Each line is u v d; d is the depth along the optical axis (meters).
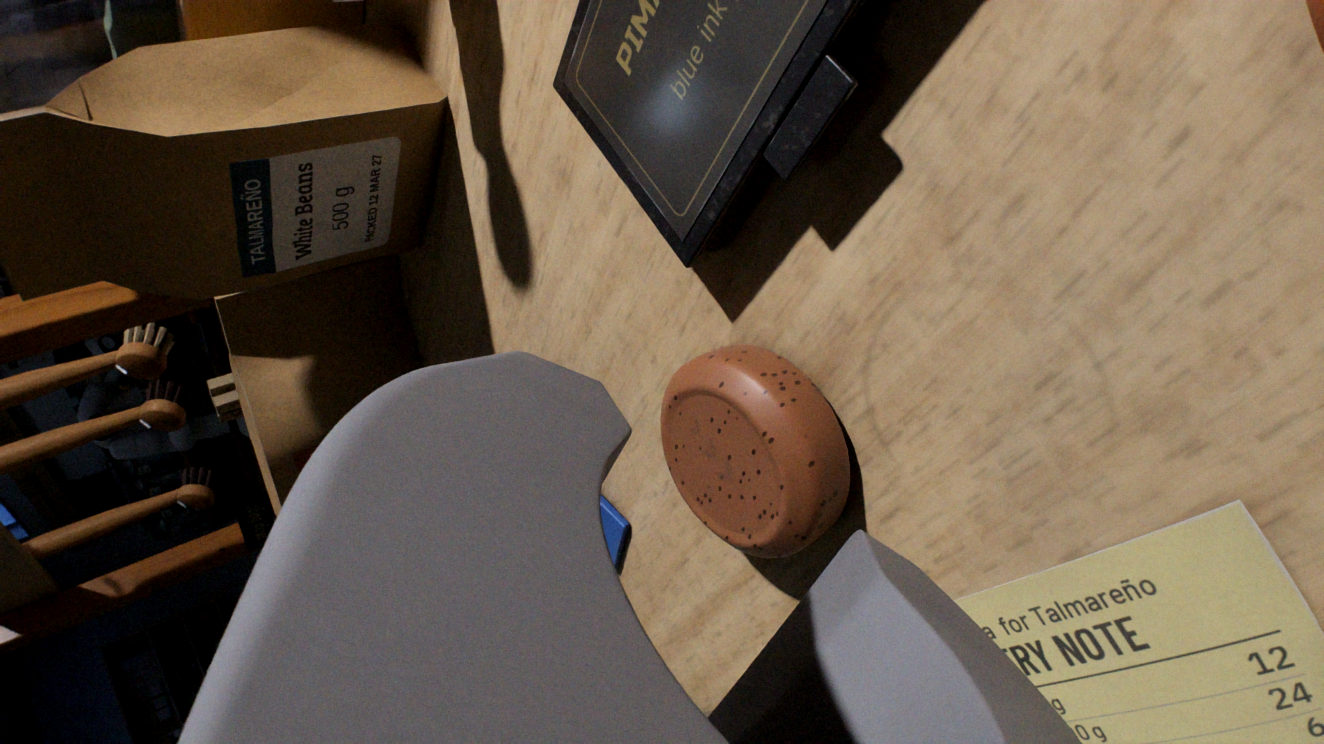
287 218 0.301
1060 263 0.128
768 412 0.174
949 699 0.071
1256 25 0.092
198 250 0.289
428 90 0.302
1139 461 0.127
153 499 0.781
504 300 0.321
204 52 0.265
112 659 4.679
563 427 0.077
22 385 0.534
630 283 0.239
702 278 0.209
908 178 0.148
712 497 0.201
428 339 0.421
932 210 0.146
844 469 0.179
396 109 0.289
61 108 0.229
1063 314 0.131
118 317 0.462
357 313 0.417
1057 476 0.141
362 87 0.289
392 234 0.354
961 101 0.133
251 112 0.259
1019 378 0.142
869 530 0.188
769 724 0.098
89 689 4.514
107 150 0.237
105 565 4.882
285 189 0.287
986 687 0.070
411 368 0.437
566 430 0.077
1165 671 0.132
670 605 0.287
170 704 4.593
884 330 0.165
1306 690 0.109
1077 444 0.136
